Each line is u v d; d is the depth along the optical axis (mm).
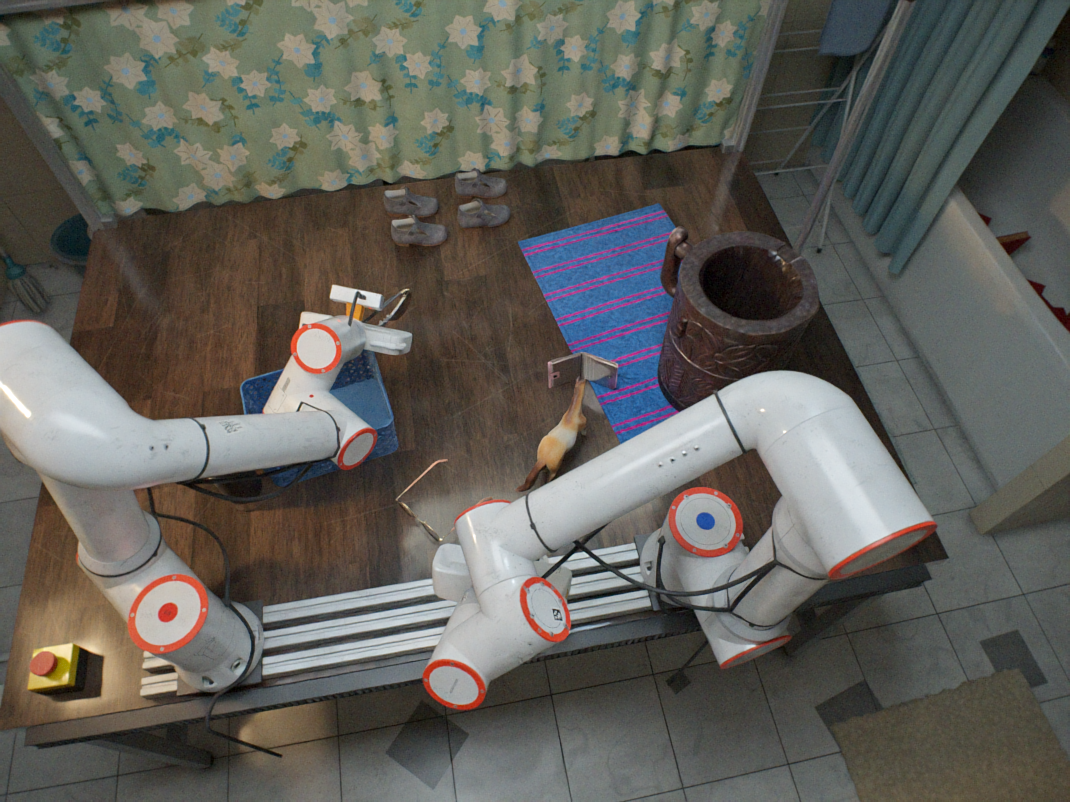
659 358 1583
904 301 2646
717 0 1624
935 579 2195
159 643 1010
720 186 1889
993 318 2216
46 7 1330
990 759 1917
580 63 1698
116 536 999
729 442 794
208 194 1822
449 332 1622
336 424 1074
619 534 1366
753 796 1875
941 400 2548
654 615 1284
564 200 1855
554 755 1928
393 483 1420
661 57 1720
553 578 1007
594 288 1690
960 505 2329
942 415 2515
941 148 2228
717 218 1824
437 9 1527
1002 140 2834
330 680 1222
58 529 1361
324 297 1676
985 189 2929
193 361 1576
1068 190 2588
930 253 2461
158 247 1760
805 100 2922
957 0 2041
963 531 2280
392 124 1759
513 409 1514
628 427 1488
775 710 1991
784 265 1317
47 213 2690
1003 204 2863
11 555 2214
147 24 1439
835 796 1874
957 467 2404
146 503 1393
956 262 2341
